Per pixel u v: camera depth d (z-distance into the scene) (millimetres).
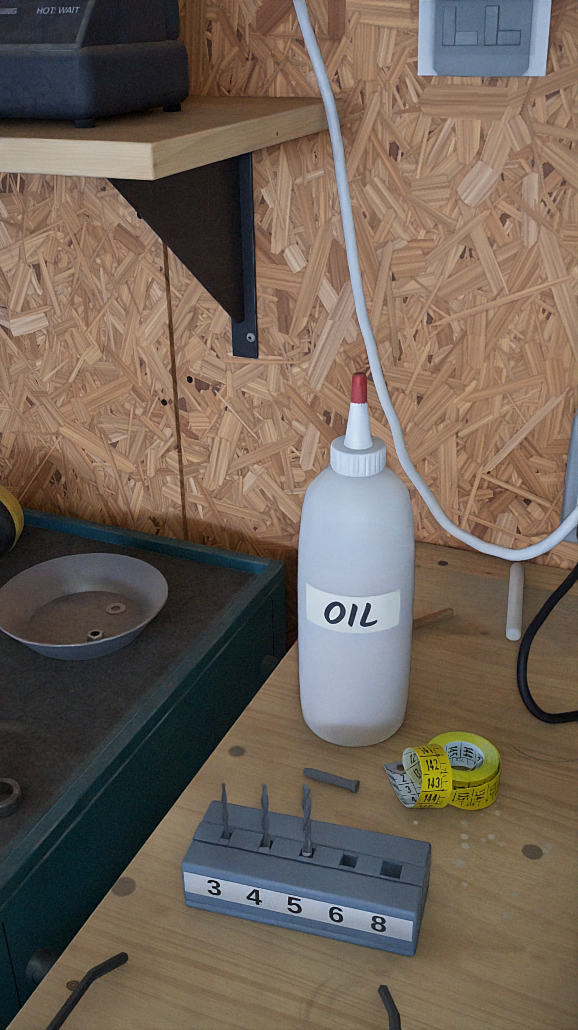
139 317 889
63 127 577
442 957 486
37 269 912
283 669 699
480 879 529
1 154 544
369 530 554
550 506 803
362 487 555
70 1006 431
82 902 657
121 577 863
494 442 800
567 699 664
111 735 704
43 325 937
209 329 864
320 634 590
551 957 485
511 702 662
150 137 524
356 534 554
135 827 709
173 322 876
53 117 574
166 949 493
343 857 506
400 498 563
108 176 523
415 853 504
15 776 668
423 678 687
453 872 532
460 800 569
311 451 875
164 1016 460
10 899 578
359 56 714
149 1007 464
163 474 955
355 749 623
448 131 711
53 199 873
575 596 778
